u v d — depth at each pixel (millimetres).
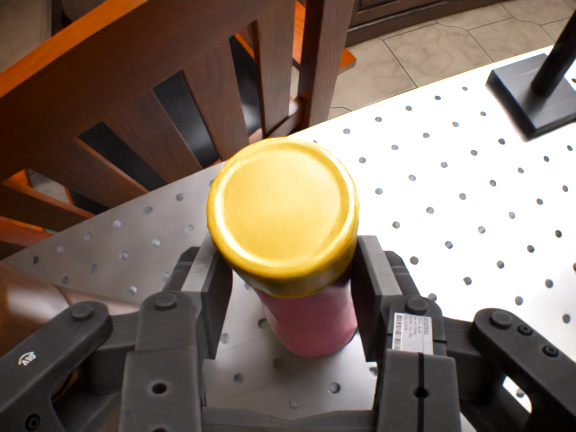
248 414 60
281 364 234
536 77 252
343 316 145
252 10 315
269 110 552
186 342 74
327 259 89
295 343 153
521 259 230
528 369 66
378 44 1407
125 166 727
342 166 97
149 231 260
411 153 263
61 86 243
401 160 261
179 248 253
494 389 80
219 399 218
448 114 271
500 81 265
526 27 1395
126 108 324
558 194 243
